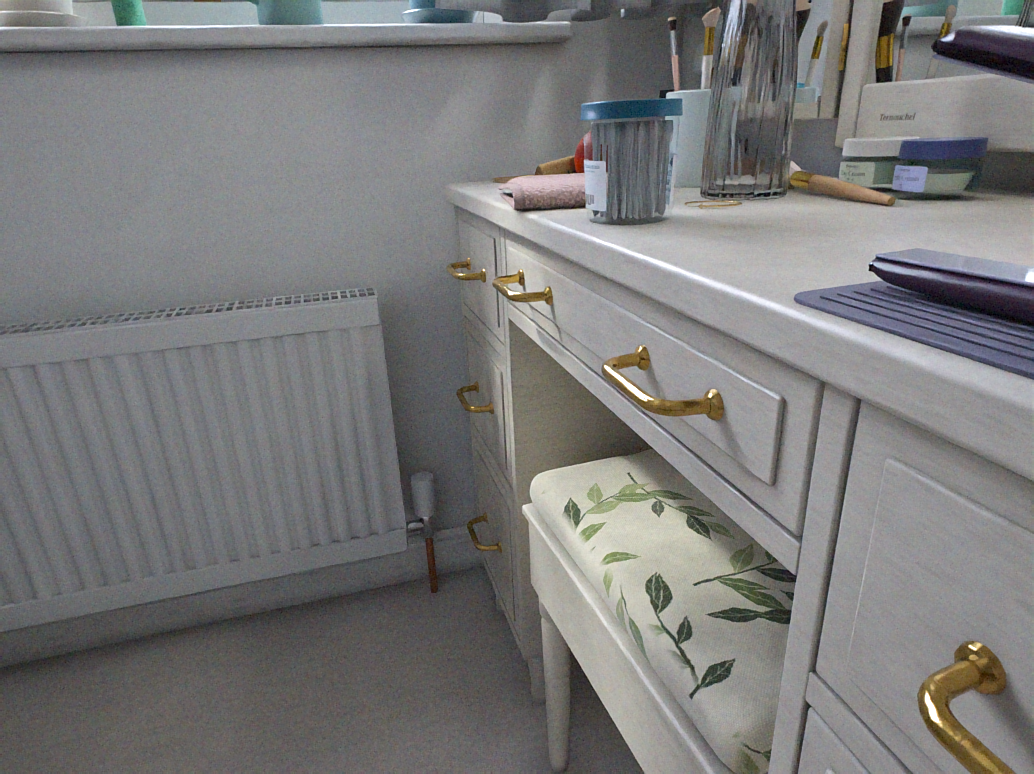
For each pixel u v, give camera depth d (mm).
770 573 579
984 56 229
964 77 596
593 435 871
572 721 1010
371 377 1081
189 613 1233
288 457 1086
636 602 559
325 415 1078
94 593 1078
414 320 1166
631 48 1101
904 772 275
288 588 1271
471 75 1049
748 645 502
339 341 1041
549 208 642
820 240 423
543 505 730
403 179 1077
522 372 810
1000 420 199
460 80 1047
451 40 986
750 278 336
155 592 1106
